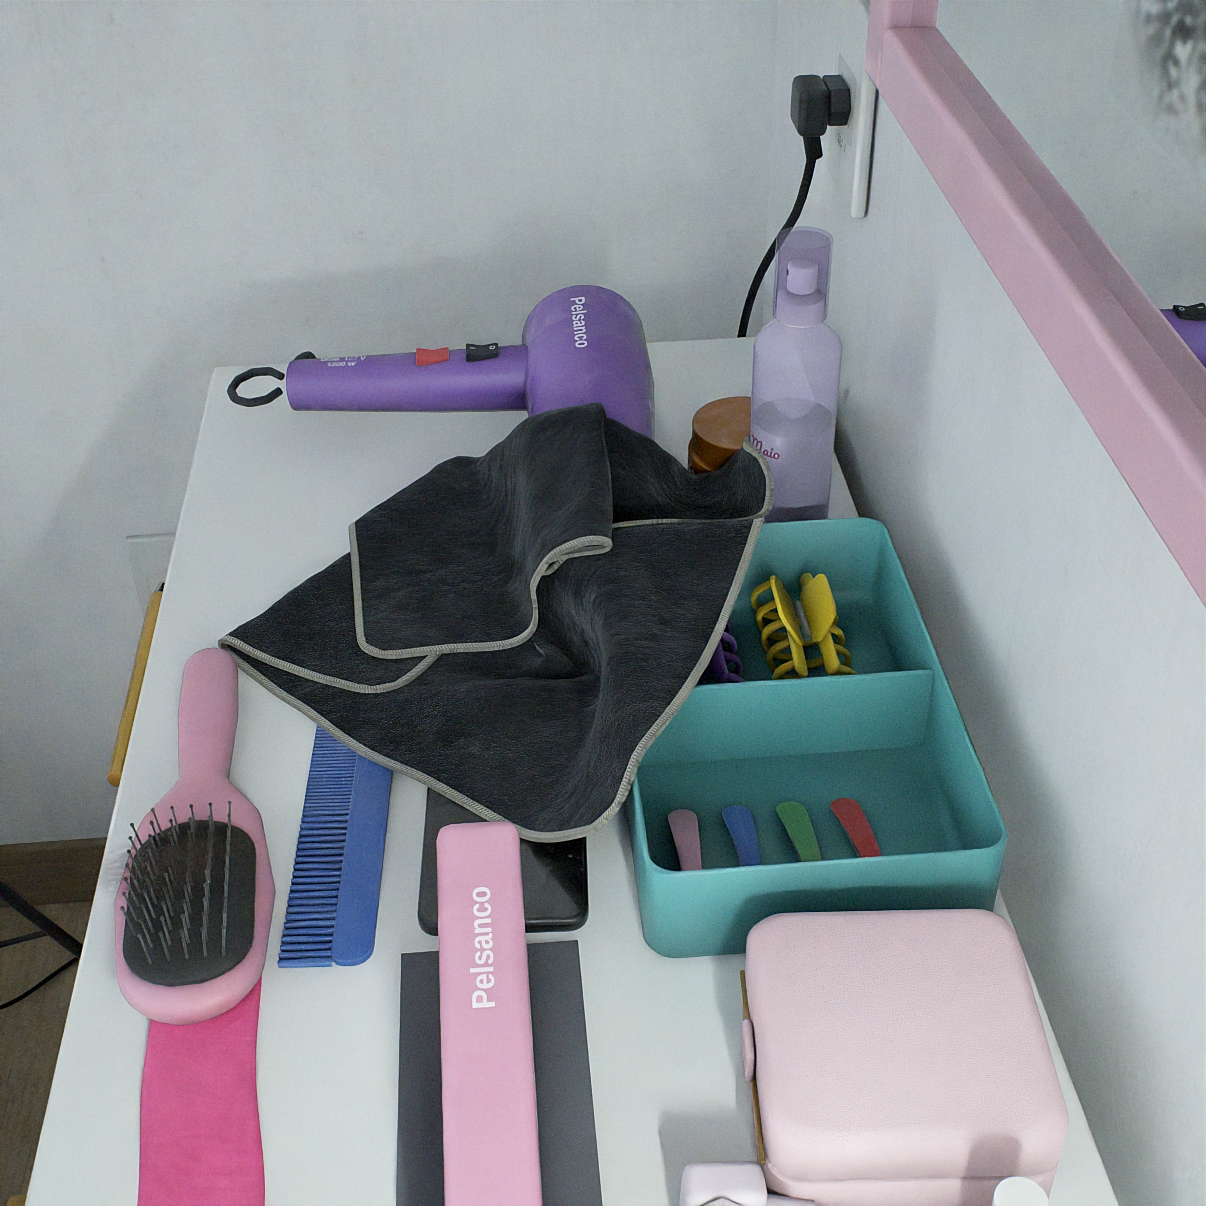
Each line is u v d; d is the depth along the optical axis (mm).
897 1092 550
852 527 829
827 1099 548
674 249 1292
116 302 1280
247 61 1172
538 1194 521
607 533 801
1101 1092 644
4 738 1547
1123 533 583
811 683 734
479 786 735
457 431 1008
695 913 646
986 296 727
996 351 717
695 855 701
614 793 675
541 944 671
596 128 1225
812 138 941
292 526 927
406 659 820
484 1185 520
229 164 1218
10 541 1410
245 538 918
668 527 816
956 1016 575
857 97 904
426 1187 581
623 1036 636
